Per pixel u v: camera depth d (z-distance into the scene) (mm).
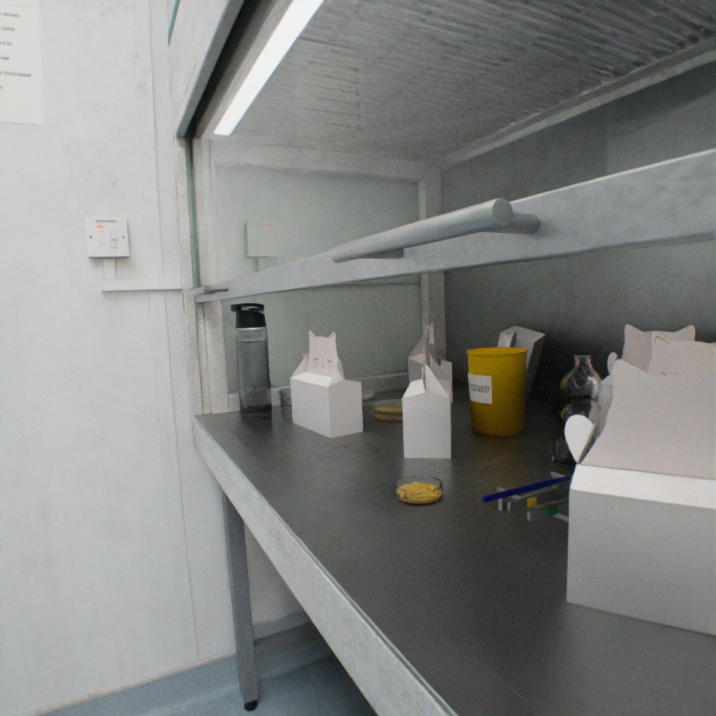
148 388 1172
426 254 310
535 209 229
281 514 574
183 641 1243
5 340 1030
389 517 559
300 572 514
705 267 792
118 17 1081
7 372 1035
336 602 429
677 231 171
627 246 191
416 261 321
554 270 1077
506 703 284
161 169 1151
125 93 1102
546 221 224
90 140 1077
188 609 1244
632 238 187
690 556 332
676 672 298
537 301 1128
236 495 775
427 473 698
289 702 1257
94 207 1092
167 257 1171
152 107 1128
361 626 385
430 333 1207
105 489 1141
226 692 1294
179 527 1222
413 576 434
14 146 1011
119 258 1123
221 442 898
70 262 1078
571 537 377
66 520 1106
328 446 854
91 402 1116
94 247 1067
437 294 1429
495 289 1249
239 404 1187
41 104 1026
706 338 801
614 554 360
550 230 222
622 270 930
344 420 921
